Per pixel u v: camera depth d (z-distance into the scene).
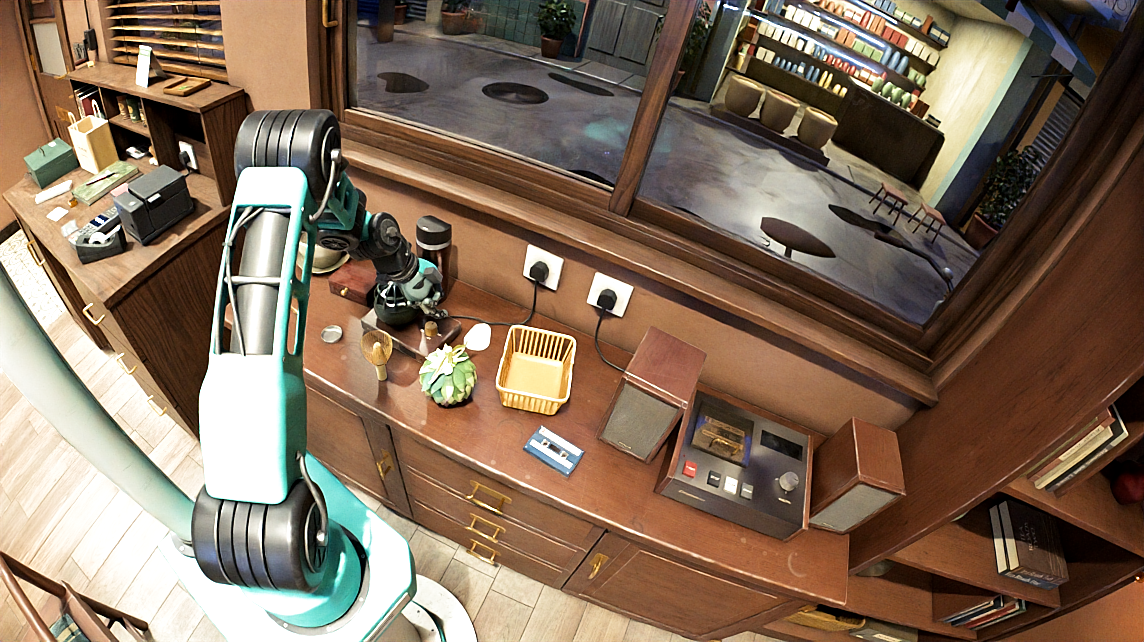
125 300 0.828
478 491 0.948
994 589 0.793
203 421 0.321
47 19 0.952
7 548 0.746
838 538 0.869
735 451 0.841
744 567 0.791
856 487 0.752
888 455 0.785
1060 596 0.782
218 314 0.344
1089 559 0.743
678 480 0.808
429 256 0.945
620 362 1.071
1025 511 0.884
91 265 0.802
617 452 0.908
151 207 0.871
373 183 1.028
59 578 0.809
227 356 0.339
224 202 1.054
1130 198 0.421
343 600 0.451
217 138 0.934
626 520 0.814
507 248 1.028
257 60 0.875
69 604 0.567
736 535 0.835
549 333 0.972
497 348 1.016
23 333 0.187
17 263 1.474
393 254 0.719
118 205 0.825
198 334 1.129
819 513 0.837
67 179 0.981
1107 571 0.667
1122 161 0.437
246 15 0.791
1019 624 0.873
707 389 1.076
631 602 1.157
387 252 0.689
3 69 1.068
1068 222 0.567
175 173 0.928
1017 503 0.898
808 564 0.816
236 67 0.905
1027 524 0.855
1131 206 0.419
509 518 1.000
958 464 0.708
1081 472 0.550
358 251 0.681
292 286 0.379
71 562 0.866
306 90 0.900
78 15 0.895
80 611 0.573
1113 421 0.467
